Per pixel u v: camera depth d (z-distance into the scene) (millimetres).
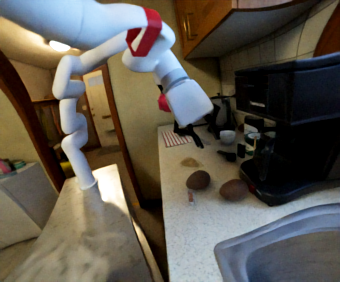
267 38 512
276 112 228
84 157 704
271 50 513
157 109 1174
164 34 243
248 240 226
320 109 195
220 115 803
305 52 383
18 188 958
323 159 259
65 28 146
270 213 272
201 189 414
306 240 221
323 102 190
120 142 1218
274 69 205
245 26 426
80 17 147
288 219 240
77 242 389
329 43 331
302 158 314
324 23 344
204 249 234
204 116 371
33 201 1048
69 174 2042
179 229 293
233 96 932
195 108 335
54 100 2975
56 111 3057
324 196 274
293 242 219
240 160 524
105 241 396
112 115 1132
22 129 1066
